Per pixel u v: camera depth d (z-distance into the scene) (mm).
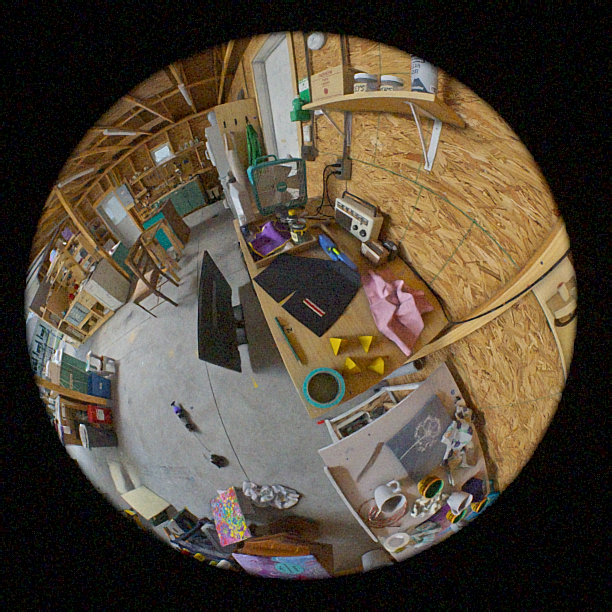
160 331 1493
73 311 946
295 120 495
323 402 337
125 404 969
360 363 389
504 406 175
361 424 797
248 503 587
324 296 499
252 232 722
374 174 466
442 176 240
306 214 762
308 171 868
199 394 1134
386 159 371
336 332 440
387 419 388
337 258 548
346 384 365
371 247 567
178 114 1152
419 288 492
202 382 1194
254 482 725
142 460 624
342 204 594
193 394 1131
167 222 1717
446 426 308
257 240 629
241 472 773
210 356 808
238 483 707
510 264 162
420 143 223
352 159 506
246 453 874
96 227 1709
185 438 895
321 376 382
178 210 2964
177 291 1794
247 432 974
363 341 405
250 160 1264
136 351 1358
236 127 927
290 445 915
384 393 920
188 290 1777
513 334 180
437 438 295
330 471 318
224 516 390
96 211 1476
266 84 505
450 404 359
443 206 297
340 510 533
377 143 349
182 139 1854
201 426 978
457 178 202
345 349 413
